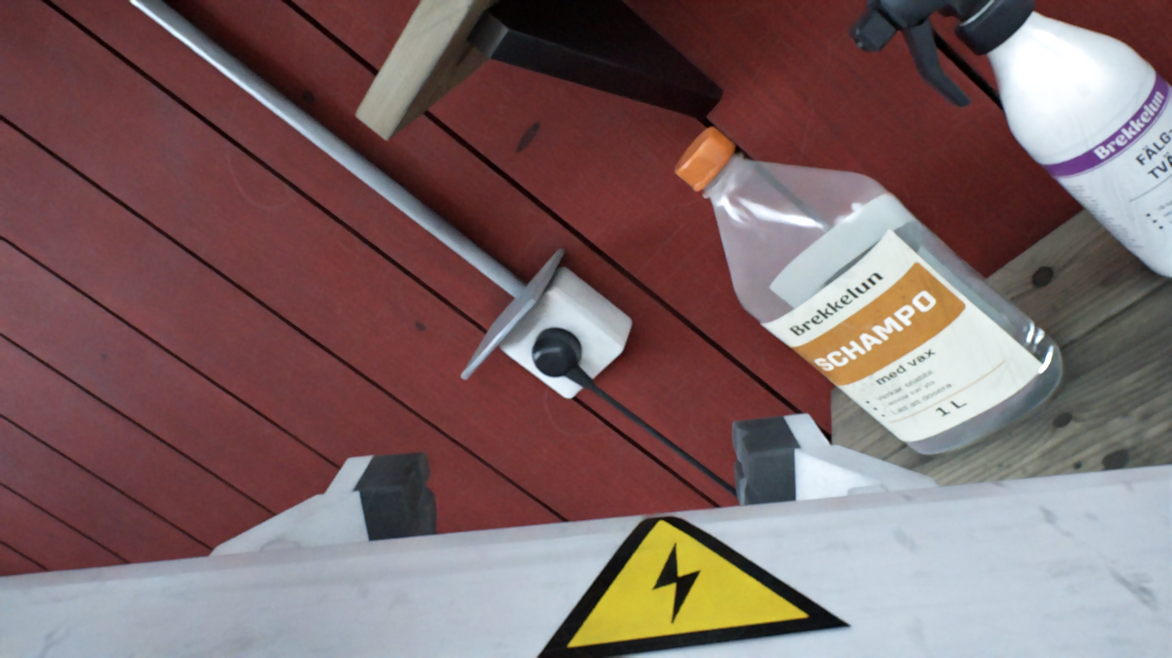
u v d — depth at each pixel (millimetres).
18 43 687
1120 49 390
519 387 773
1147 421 394
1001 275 577
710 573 90
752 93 571
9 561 1182
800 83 560
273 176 703
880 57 539
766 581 88
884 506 100
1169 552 86
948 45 544
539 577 93
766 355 689
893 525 96
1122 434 401
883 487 121
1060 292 511
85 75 689
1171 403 389
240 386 861
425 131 646
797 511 102
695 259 654
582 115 609
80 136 726
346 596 93
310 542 130
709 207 627
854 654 76
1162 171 395
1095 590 82
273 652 85
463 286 722
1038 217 574
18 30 680
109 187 751
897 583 86
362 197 694
